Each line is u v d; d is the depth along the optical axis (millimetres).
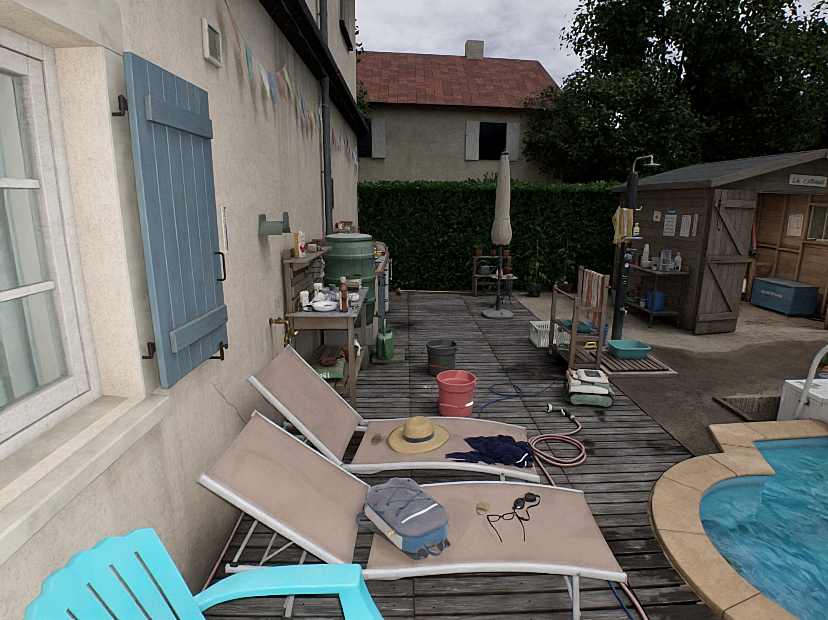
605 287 4332
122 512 1419
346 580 1343
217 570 2042
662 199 6793
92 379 1498
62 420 1355
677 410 3734
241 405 2518
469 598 1916
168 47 1689
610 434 3343
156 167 1506
